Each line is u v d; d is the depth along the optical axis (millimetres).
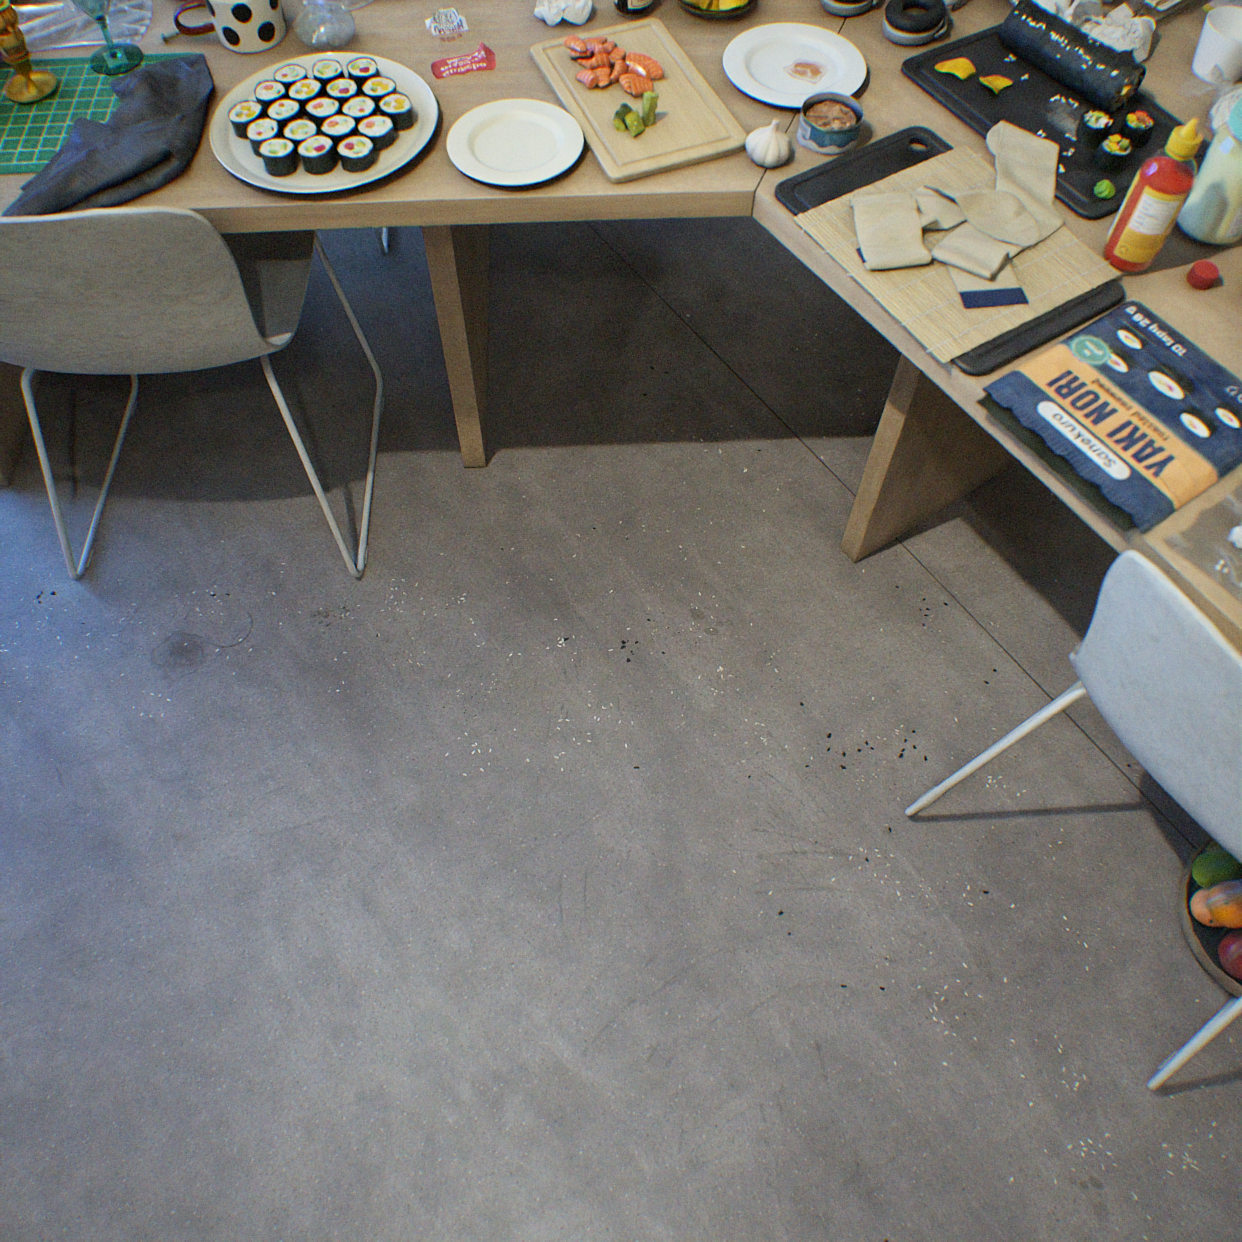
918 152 1344
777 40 1462
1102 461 1095
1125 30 1442
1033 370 1157
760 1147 1467
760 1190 1440
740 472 2054
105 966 1582
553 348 2213
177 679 1823
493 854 1674
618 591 1918
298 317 1613
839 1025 1549
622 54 1421
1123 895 1647
